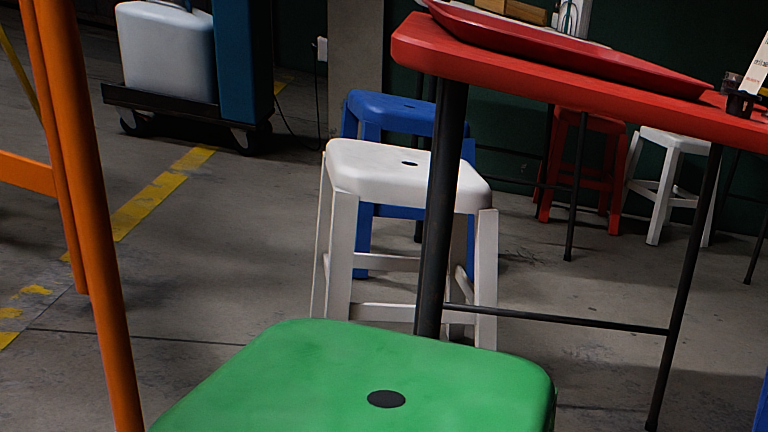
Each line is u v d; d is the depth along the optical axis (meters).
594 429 1.521
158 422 0.487
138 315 1.457
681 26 3.044
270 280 1.762
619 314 2.180
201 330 1.468
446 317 1.387
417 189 1.236
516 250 2.481
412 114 1.796
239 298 1.636
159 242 1.793
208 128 2.863
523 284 2.197
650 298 2.392
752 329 2.377
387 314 1.328
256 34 2.532
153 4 2.417
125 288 1.542
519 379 0.675
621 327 1.404
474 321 1.420
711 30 3.092
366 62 2.699
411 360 0.658
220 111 2.543
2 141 2.140
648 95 0.719
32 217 1.733
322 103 3.920
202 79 2.513
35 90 2.711
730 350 2.150
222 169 2.442
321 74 4.748
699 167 3.417
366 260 1.525
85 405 1.166
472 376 0.661
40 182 1.322
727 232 3.642
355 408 0.568
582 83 0.649
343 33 2.626
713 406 1.772
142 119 2.505
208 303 1.577
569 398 1.616
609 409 1.618
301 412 0.542
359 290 1.845
